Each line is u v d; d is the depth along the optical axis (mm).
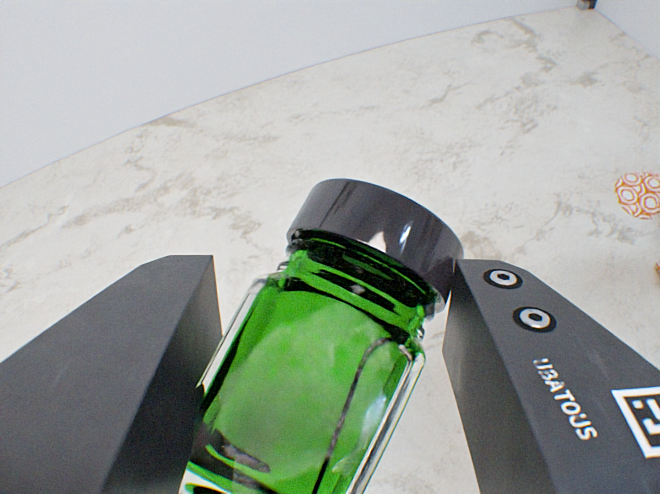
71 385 62
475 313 85
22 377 62
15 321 443
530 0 710
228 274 469
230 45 565
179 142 574
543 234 483
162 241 493
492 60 653
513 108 593
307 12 574
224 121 591
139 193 531
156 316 79
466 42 678
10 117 485
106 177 548
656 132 572
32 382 61
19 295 460
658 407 56
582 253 468
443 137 564
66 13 429
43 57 453
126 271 474
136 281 90
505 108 593
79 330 74
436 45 673
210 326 99
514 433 61
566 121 580
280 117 591
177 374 76
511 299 85
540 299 85
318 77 633
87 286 465
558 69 644
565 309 82
